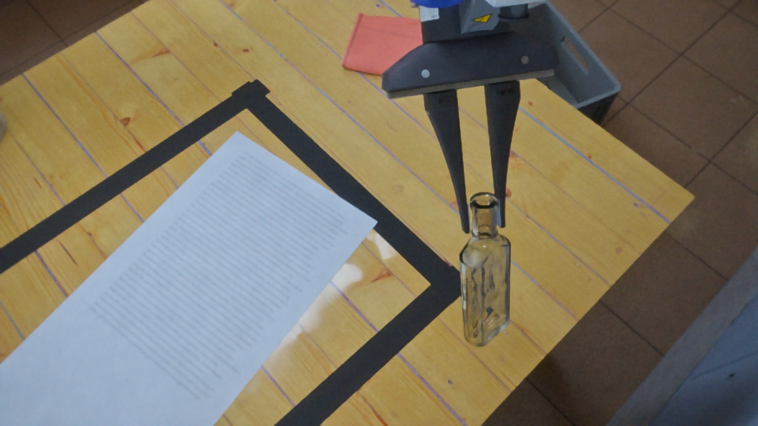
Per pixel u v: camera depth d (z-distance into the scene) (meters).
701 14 1.994
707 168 1.704
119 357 0.684
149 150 0.821
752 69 1.878
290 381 0.669
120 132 0.837
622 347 1.459
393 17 0.931
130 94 0.869
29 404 0.659
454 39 0.399
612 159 0.807
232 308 0.710
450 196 0.782
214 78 0.882
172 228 0.762
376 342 0.689
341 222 0.764
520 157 0.810
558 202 0.776
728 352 1.009
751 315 1.077
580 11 2.006
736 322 1.126
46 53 1.940
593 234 0.753
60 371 0.677
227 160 0.811
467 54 0.401
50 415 0.654
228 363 0.679
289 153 0.817
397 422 0.647
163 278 0.730
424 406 0.655
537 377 1.427
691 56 1.906
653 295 1.523
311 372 0.674
